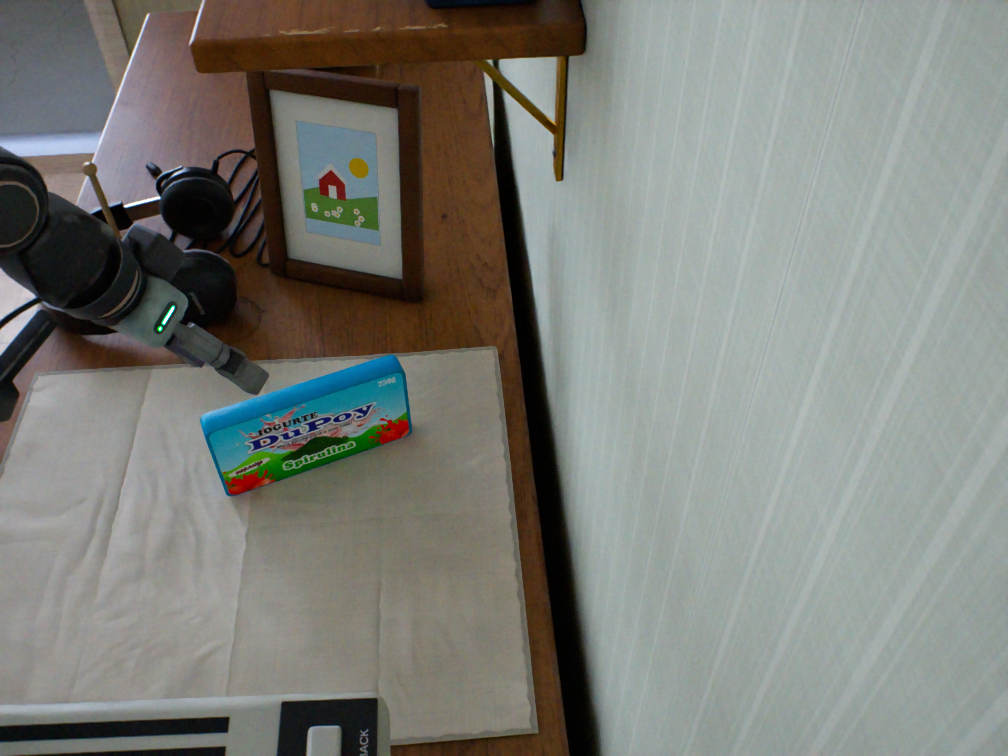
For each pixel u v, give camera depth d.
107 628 0.646
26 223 0.411
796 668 0.227
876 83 0.166
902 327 0.162
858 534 0.186
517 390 0.792
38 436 0.763
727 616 0.285
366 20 0.482
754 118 0.232
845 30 0.178
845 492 0.191
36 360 0.822
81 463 0.744
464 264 0.903
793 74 0.205
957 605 0.150
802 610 0.220
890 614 0.174
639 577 0.429
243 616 0.651
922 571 0.161
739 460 0.263
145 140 1.054
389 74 1.146
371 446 0.747
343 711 0.482
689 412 0.317
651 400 0.378
